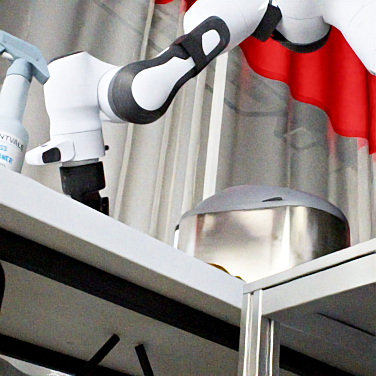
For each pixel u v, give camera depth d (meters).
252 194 1.349
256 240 1.292
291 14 1.239
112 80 1.090
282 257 1.254
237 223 1.326
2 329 1.202
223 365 1.265
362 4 1.167
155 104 1.085
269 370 0.892
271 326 0.920
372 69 1.131
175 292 0.956
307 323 0.966
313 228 1.281
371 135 3.033
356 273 0.802
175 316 0.973
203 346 1.171
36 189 0.801
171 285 0.933
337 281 0.822
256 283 0.941
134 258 0.874
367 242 0.803
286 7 1.234
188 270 0.936
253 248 1.286
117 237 0.865
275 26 1.268
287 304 0.878
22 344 1.249
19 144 0.898
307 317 0.970
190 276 0.935
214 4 1.209
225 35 1.177
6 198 0.769
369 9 1.154
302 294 0.862
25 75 0.958
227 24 1.199
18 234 0.834
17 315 1.122
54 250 0.864
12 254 0.820
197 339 1.139
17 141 0.896
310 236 1.272
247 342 0.914
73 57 1.111
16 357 1.245
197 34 1.142
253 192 1.353
